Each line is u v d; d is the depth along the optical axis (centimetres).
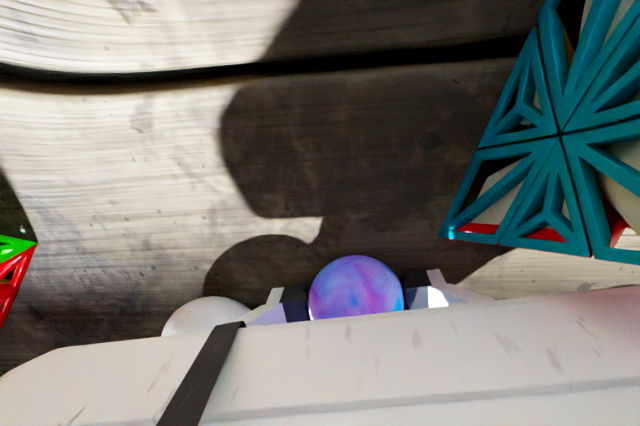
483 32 10.5
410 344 9.5
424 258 15.6
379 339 9.9
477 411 7.7
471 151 12.6
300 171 13.5
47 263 17.1
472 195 13.7
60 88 12.6
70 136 13.2
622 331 8.8
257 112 12.3
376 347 9.6
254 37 10.9
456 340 9.4
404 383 8.4
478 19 10.3
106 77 13.7
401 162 13.0
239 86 11.8
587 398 7.6
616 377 7.6
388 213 14.3
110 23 11.1
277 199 14.3
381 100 11.8
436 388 8.1
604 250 8.7
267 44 11.0
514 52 11.3
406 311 11.0
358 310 13.3
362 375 8.8
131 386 9.7
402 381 8.4
